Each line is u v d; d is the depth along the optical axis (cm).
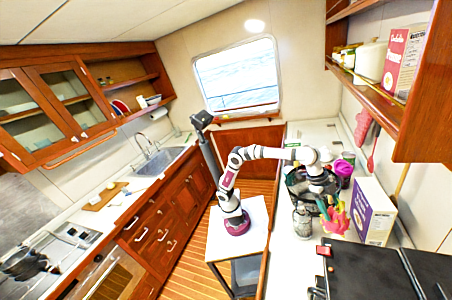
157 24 128.9
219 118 205.8
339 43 125.7
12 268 91.1
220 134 218.1
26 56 95.3
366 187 59.9
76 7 73.7
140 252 126.2
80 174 139.0
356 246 36.1
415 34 37.6
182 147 191.4
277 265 65.4
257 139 203.7
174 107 219.8
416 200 53.4
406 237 57.7
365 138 85.8
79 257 93.3
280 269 64.0
